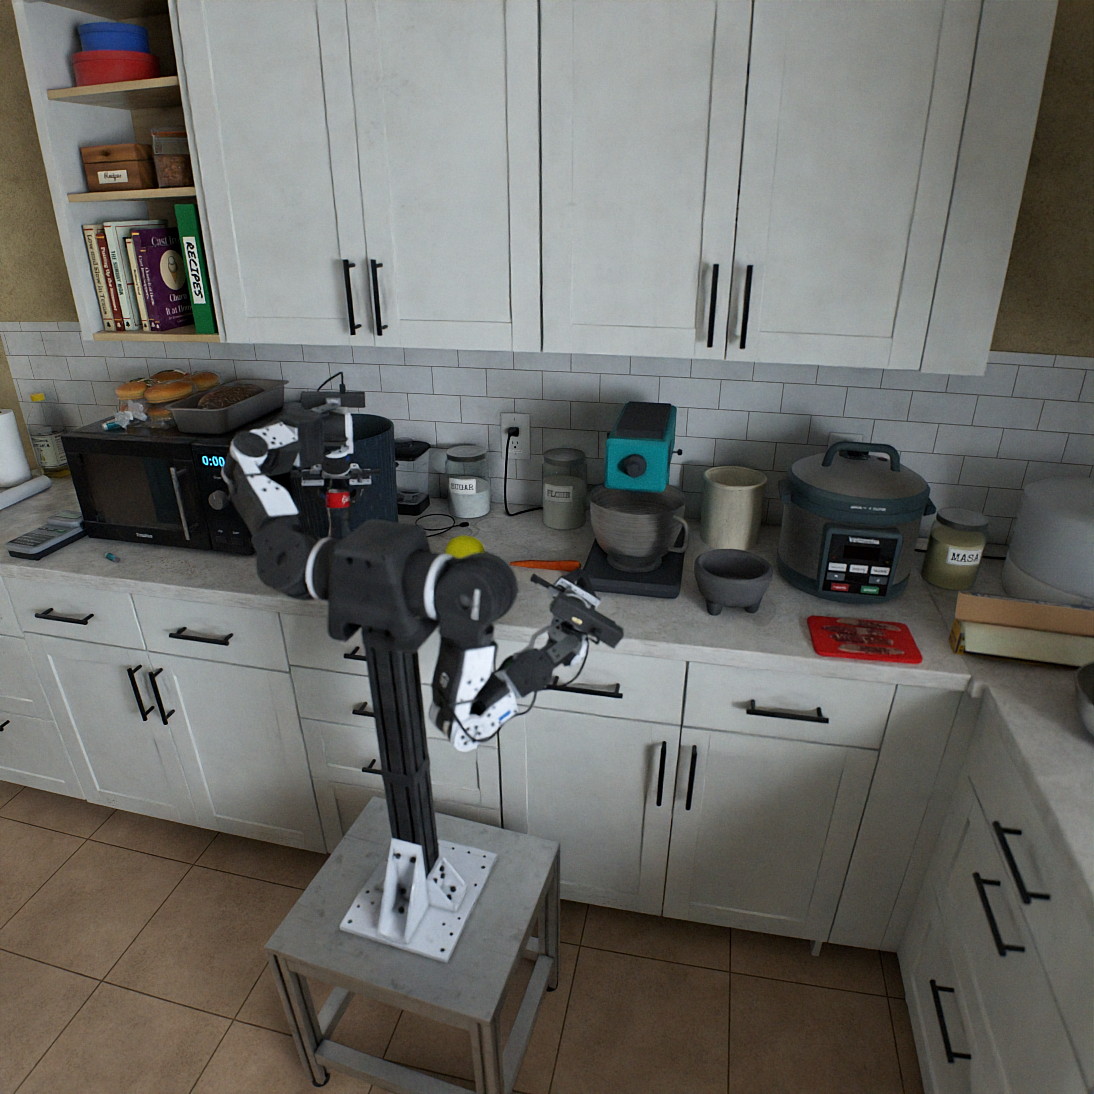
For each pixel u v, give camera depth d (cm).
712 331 139.8
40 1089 143.9
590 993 168.2
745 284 135.3
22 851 202.6
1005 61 114.9
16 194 197.5
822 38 119.8
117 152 161.1
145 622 170.3
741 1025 160.6
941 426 172.3
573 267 144.8
